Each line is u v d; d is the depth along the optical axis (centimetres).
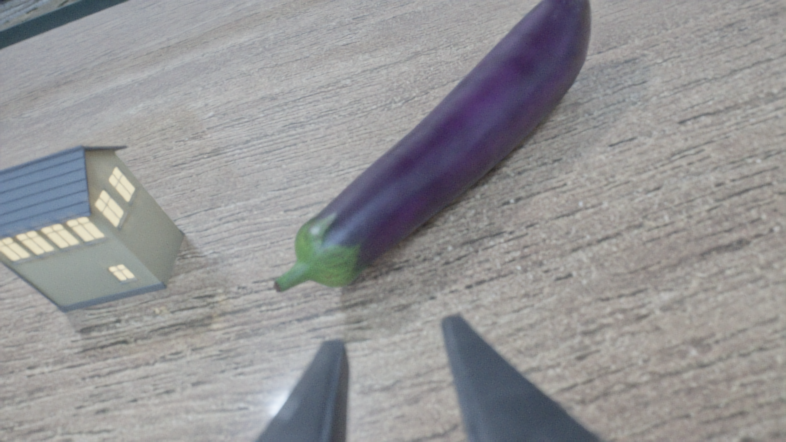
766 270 18.5
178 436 21.1
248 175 32.9
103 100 49.7
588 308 19.6
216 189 32.9
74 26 73.3
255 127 37.0
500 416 7.5
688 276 19.3
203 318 25.3
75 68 59.4
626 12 33.0
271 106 38.5
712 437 15.5
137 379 23.9
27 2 100.0
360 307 22.9
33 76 62.3
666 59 28.5
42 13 91.1
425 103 32.6
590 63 30.3
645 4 33.0
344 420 9.5
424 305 22.0
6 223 23.8
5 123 53.7
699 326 17.9
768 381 16.0
